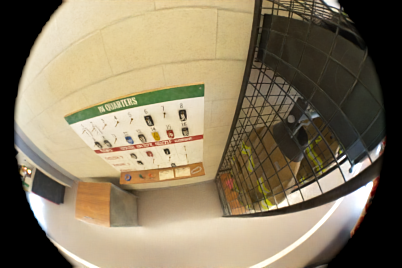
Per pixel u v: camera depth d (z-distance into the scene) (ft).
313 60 0.573
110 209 2.489
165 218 4.308
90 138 1.812
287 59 0.848
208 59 1.376
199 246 3.509
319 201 0.525
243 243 3.470
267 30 0.939
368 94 0.186
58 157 2.058
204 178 4.933
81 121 1.466
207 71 1.499
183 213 4.505
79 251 1.817
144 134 2.075
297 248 2.606
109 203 2.564
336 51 0.336
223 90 1.783
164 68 1.350
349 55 0.244
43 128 1.197
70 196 3.952
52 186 3.038
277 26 0.779
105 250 2.606
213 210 4.595
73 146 1.920
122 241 3.231
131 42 0.992
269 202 1.600
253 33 1.084
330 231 2.370
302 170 2.587
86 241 2.518
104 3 0.512
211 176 4.903
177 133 2.236
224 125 2.450
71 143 1.832
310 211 3.752
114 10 0.634
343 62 0.316
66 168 2.611
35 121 0.960
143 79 1.388
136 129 1.938
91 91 1.244
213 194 5.084
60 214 2.821
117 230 3.552
